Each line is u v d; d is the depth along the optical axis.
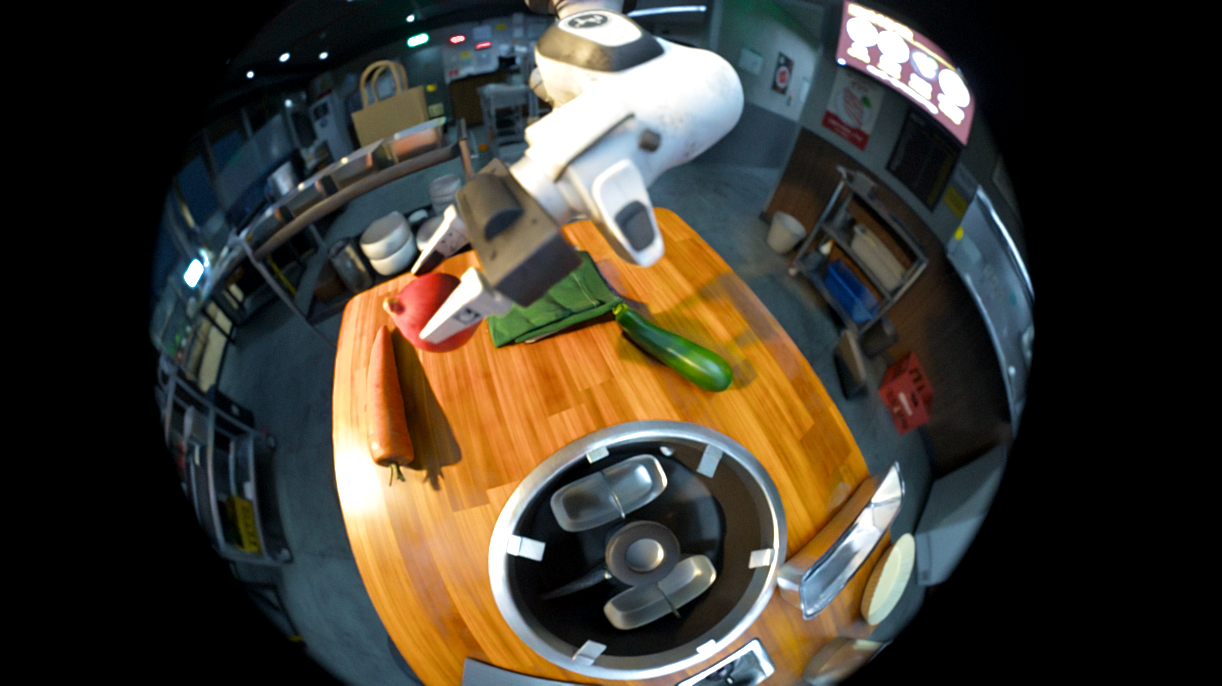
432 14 1.981
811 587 0.126
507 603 0.163
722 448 0.286
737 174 2.707
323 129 2.507
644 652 0.139
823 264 1.504
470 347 0.365
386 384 0.275
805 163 1.389
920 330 0.811
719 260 0.505
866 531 0.145
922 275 0.738
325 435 0.786
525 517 0.279
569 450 0.287
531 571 0.276
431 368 0.340
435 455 0.268
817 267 1.395
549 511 0.370
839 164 1.114
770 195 1.852
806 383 0.341
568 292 0.410
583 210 0.173
